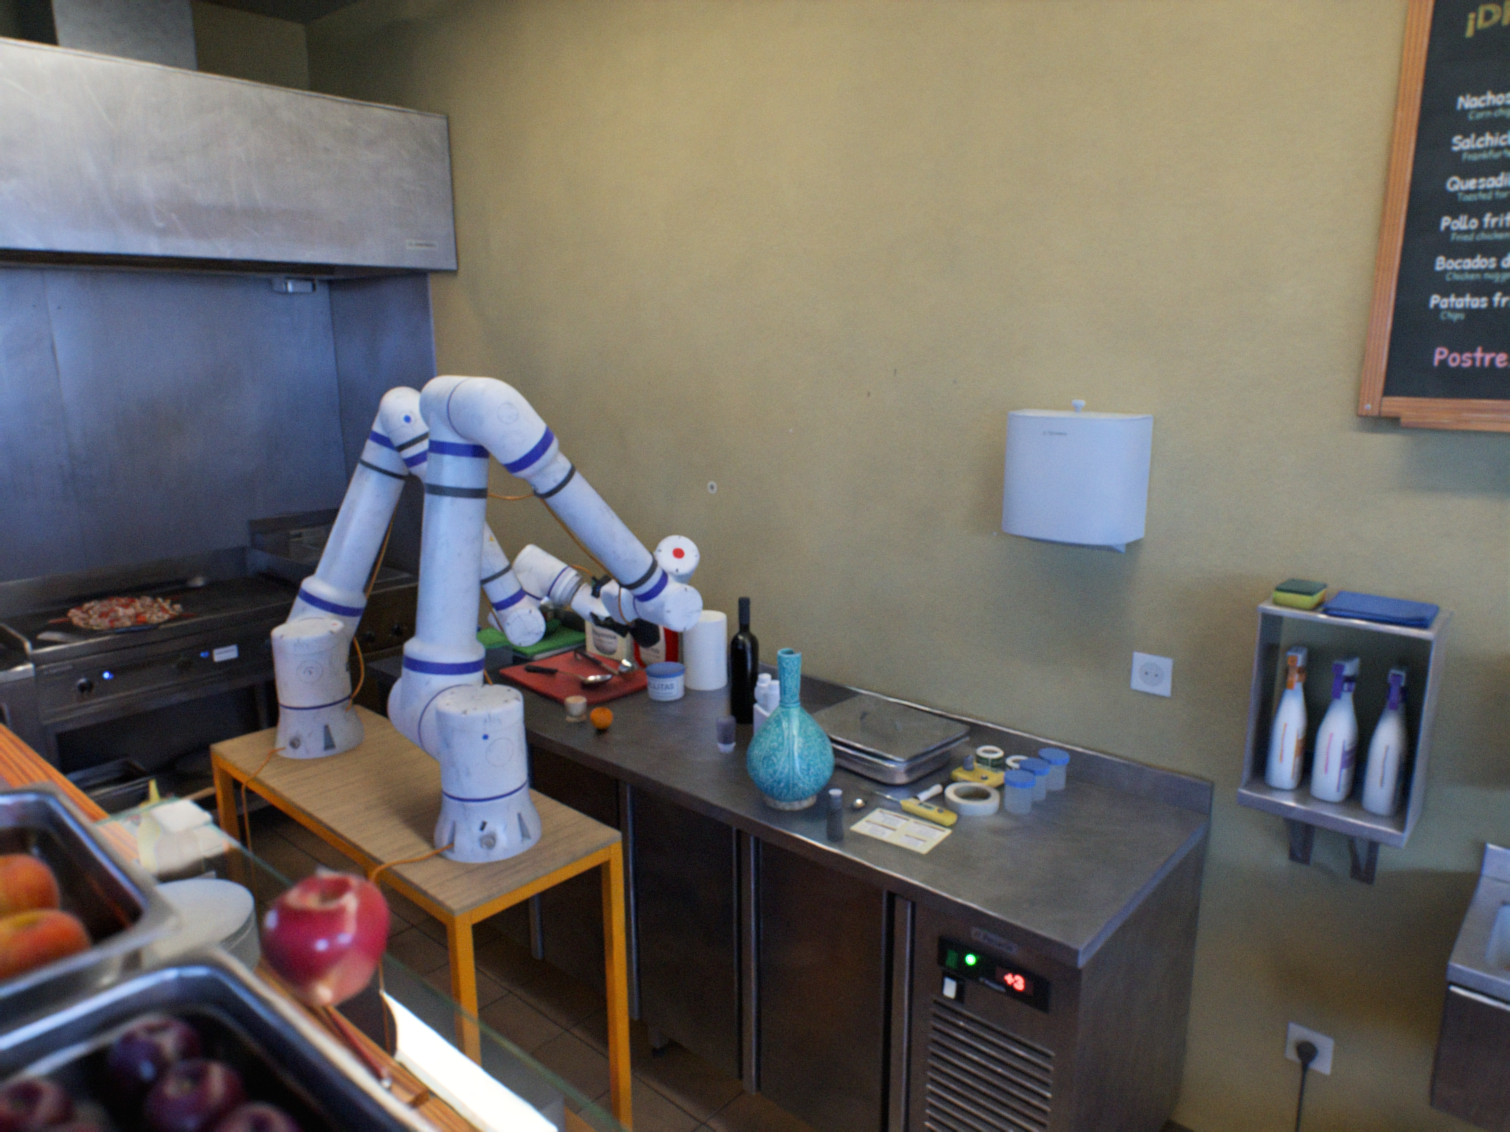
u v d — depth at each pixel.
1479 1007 1.551
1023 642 2.369
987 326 2.293
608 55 2.920
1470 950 1.609
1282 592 1.831
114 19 3.186
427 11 3.436
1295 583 1.862
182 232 2.892
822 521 2.698
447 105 3.452
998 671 2.426
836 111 2.456
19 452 3.468
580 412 3.271
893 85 2.344
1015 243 2.217
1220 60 1.895
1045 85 2.115
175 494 3.856
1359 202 1.790
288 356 4.098
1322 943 2.045
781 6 2.507
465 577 1.999
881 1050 2.037
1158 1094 2.155
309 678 2.330
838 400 2.597
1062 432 2.057
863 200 2.449
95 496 3.658
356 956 0.661
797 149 2.548
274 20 3.876
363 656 3.831
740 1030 2.321
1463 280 1.701
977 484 2.378
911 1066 1.988
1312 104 1.811
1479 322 1.696
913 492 2.497
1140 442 2.052
